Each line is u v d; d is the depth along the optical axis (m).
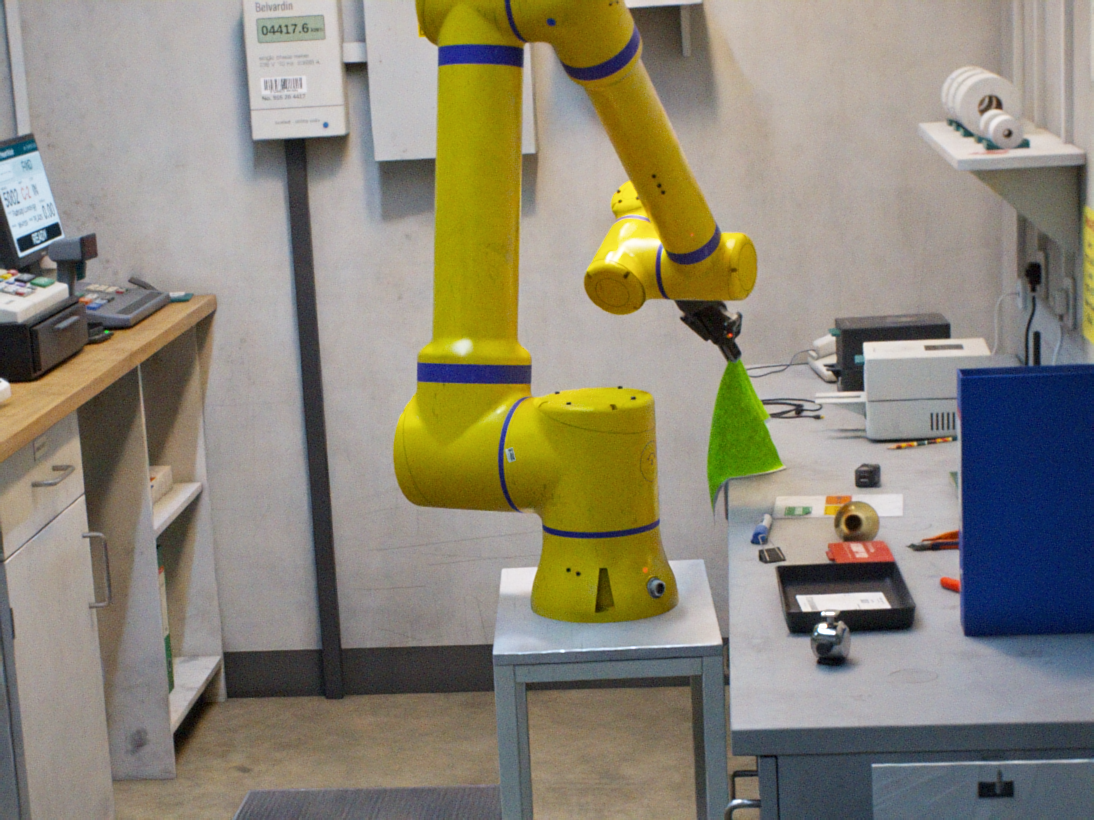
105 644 4.977
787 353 5.250
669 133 3.433
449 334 3.308
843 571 3.242
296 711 5.436
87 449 4.887
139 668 4.981
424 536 5.430
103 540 4.310
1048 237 4.385
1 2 5.259
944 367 4.090
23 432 3.875
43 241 5.057
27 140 5.119
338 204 5.281
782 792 2.692
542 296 5.279
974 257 5.162
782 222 5.188
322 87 5.152
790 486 3.853
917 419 4.117
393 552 5.446
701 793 3.580
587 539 3.222
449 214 3.297
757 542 3.487
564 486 3.220
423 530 5.427
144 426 4.874
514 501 3.282
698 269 3.616
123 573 4.938
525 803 3.596
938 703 2.722
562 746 5.083
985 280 5.170
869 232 5.173
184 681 5.334
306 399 5.356
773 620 3.096
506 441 3.255
